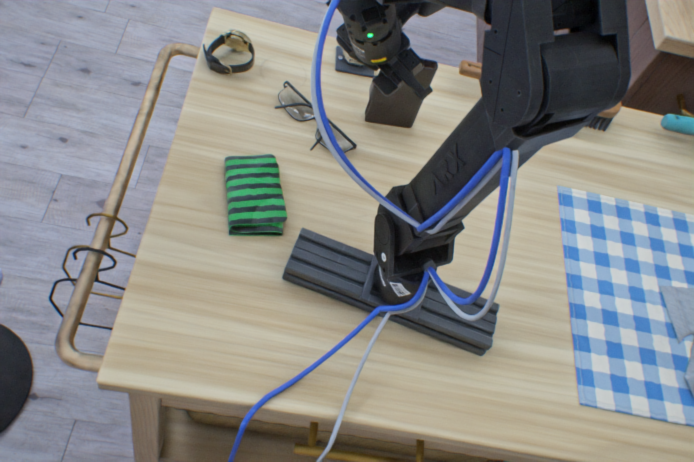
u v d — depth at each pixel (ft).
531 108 1.500
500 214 1.677
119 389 2.334
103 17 6.874
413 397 2.521
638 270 3.089
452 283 2.824
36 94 6.207
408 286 2.428
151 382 2.332
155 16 7.047
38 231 5.523
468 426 2.513
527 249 3.009
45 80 6.310
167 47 3.361
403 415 2.476
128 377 2.323
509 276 2.910
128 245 5.635
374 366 2.549
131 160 2.978
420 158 3.145
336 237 2.809
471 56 7.876
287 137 3.027
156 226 2.645
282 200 2.769
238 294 2.574
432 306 2.625
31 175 5.771
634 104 4.280
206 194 2.773
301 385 2.445
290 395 2.417
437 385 2.568
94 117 6.221
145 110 3.131
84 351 5.110
